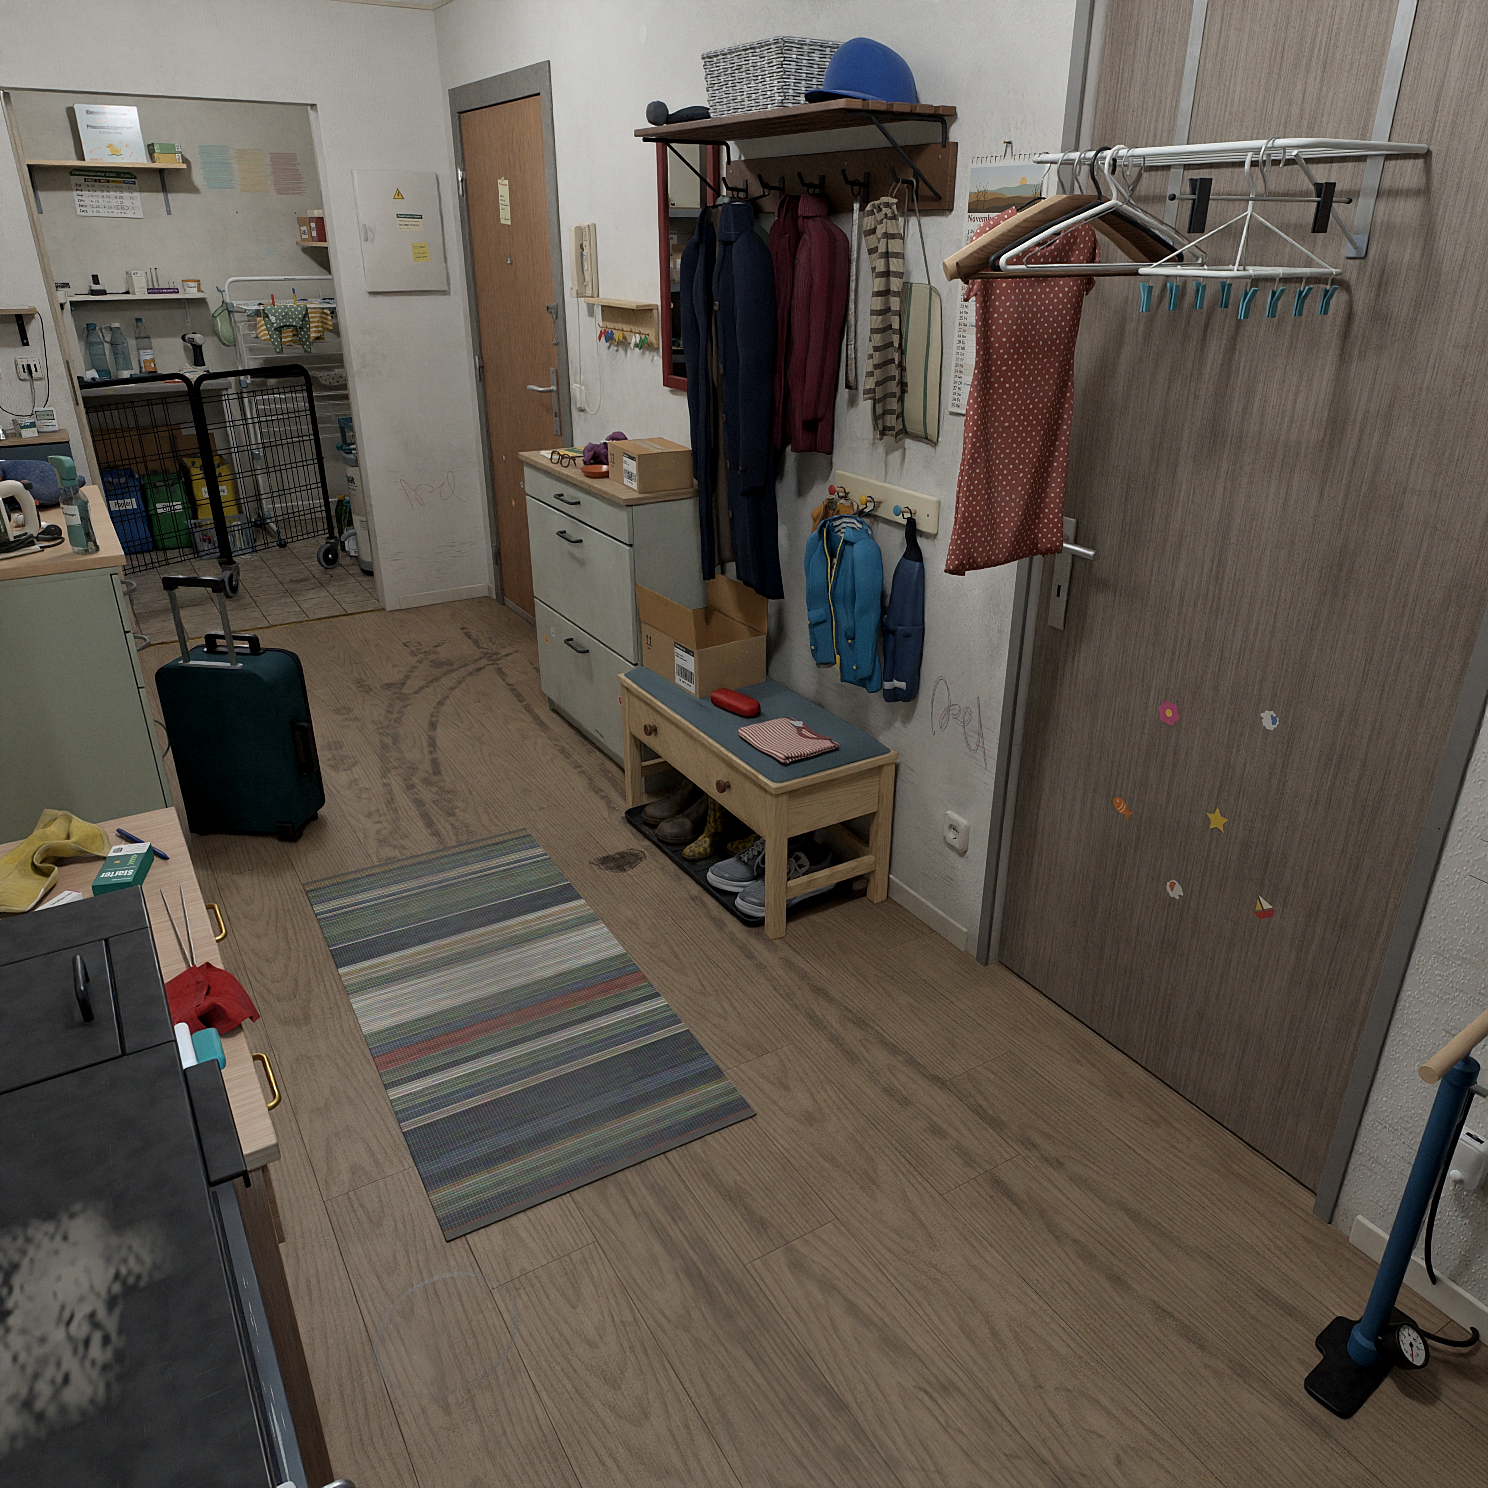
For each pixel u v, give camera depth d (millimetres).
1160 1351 1755
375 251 4533
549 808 3386
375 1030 2441
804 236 2517
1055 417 1932
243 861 3097
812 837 3220
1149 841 2192
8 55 3769
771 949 2729
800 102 2285
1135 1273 1886
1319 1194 1981
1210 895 2093
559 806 3398
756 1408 1668
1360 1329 1721
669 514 3172
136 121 5512
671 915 2862
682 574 3264
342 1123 2194
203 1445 512
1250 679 1920
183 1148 677
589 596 3465
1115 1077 2322
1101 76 1916
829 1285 1862
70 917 902
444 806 3395
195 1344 558
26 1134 687
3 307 3882
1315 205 1653
